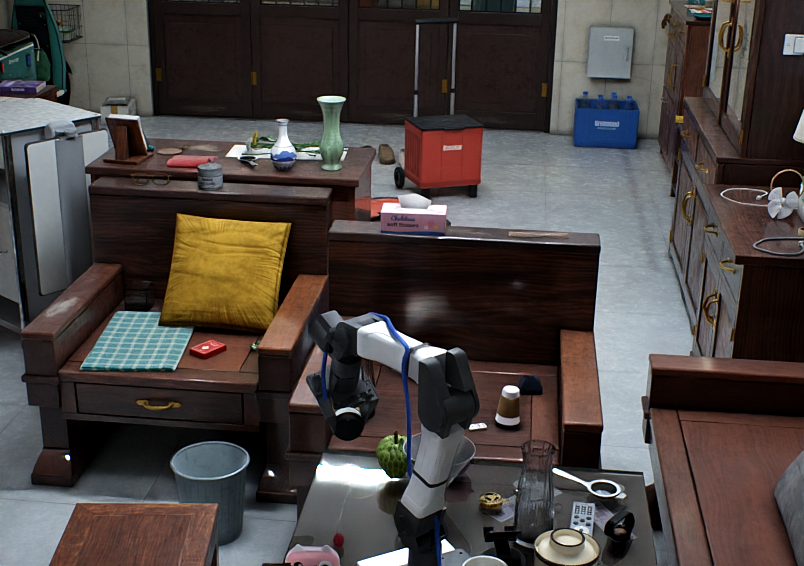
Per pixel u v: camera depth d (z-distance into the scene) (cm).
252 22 802.5
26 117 435.0
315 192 383.3
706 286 425.2
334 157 399.4
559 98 793.9
